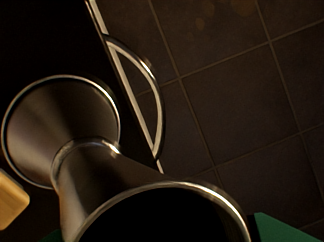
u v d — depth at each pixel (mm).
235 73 1481
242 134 1519
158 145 669
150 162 553
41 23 513
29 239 557
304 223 1595
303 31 1475
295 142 1540
